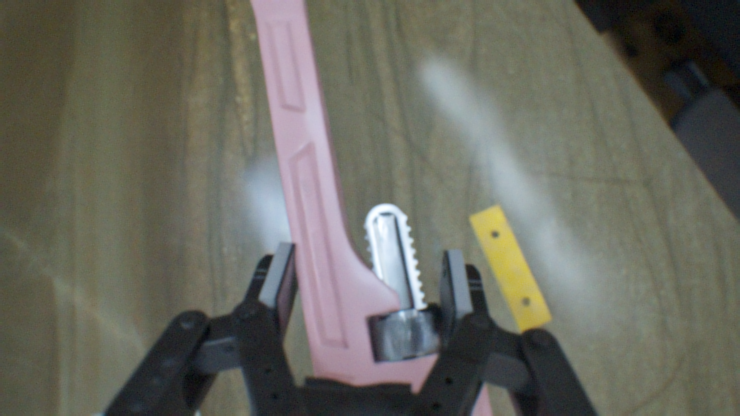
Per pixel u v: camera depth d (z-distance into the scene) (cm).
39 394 44.3
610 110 50.4
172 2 51.9
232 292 46.3
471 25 51.9
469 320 15.7
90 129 49.1
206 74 50.4
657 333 46.2
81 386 44.5
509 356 15.1
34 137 48.9
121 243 47.0
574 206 48.4
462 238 47.6
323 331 19.1
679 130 70.2
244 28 51.4
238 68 50.6
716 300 46.9
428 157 49.1
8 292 46.0
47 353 45.0
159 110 49.6
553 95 50.6
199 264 46.8
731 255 47.7
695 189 48.9
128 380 13.4
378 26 51.7
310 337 18.9
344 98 50.1
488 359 15.4
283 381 12.9
